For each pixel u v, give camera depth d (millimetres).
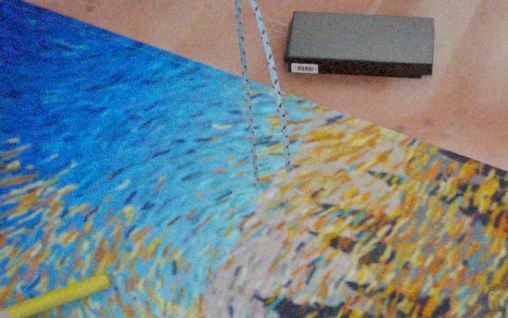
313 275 859
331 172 906
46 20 993
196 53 973
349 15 968
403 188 897
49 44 979
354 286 853
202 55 971
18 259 871
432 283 853
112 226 884
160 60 968
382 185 899
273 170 908
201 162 913
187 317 843
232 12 996
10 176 910
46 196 899
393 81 953
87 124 935
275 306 846
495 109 936
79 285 832
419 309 842
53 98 949
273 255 868
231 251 871
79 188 903
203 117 936
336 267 862
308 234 877
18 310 825
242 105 942
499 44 972
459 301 845
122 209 892
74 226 885
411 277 856
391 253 867
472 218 882
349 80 955
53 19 994
